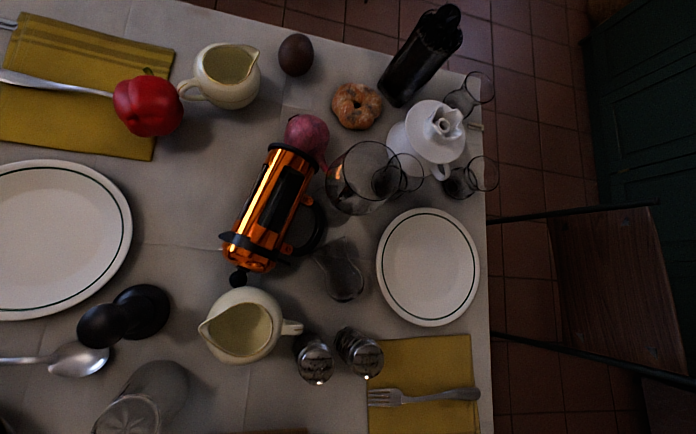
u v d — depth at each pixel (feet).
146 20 1.530
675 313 1.860
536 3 6.198
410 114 1.549
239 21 1.667
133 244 1.325
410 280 1.620
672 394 4.413
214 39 1.608
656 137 4.782
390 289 1.555
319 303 1.493
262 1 4.513
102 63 1.429
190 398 1.274
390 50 4.974
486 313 1.731
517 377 4.442
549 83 5.850
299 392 1.391
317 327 1.468
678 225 4.420
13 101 1.306
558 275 2.420
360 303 1.547
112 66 1.438
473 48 5.486
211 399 1.294
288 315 1.443
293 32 1.745
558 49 6.105
